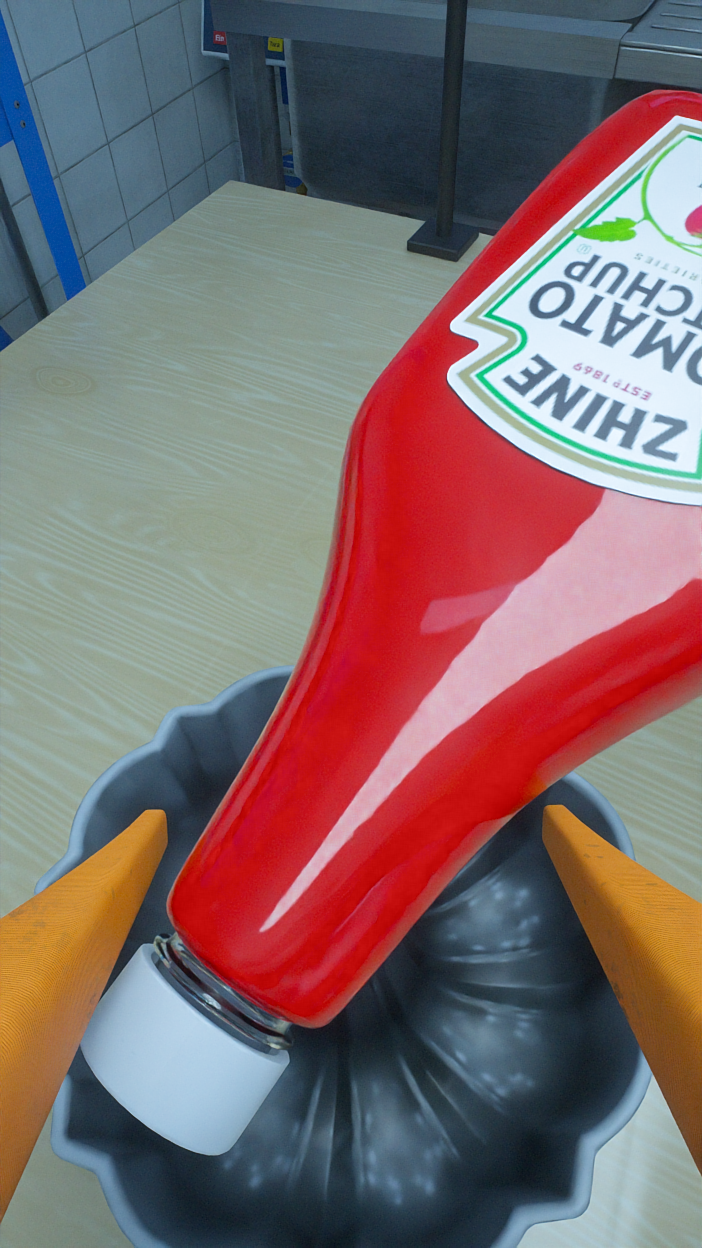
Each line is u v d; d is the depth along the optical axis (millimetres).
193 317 782
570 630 117
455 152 771
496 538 122
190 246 870
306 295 799
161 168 1655
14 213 1362
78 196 1478
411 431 132
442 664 118
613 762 472
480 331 137
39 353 755
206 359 738
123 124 1517
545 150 1063
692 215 140
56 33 1312
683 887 425
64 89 1366
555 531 120
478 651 118
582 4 1262
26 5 1245
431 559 123
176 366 733
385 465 132
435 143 1121
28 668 530
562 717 118
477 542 122
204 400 700
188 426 679
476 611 119
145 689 516
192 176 1754
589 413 127
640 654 116
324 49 1092
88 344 761
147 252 866
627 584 117
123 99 1496
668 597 115
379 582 125
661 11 965
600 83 983
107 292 818
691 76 886
